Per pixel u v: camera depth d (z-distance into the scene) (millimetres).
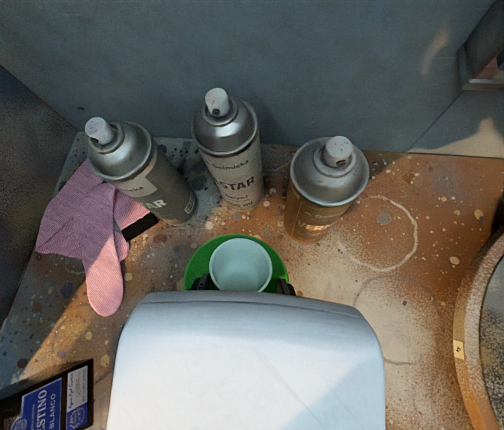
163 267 383
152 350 58
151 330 59
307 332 59
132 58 302
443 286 334
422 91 287
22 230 398
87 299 382
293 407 56
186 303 65
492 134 335
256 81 308
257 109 354
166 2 235
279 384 56
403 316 329
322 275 354
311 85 302
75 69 332
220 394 56
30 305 389
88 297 379
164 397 57
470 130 333
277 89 315
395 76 274
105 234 402
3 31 292
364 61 263
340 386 57
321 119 355
